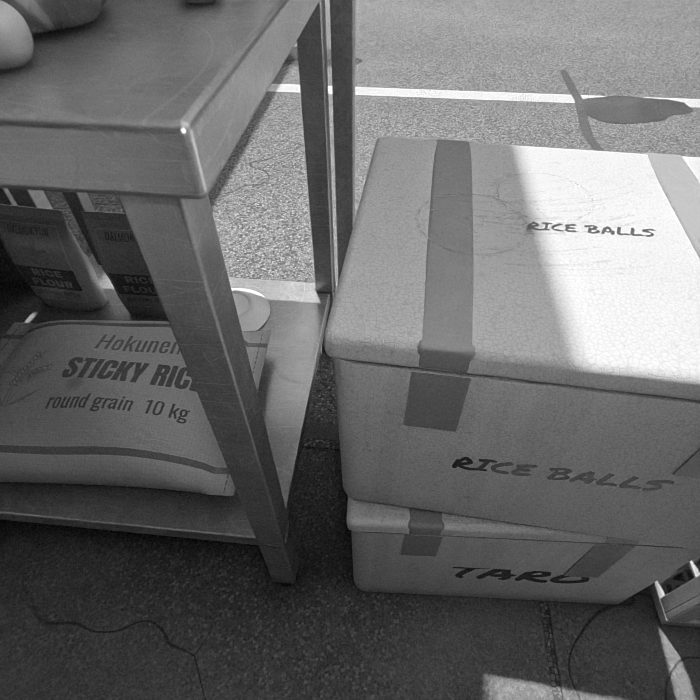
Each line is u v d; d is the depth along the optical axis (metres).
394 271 0.424
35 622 0.773
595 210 0.494
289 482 0.720
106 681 0.720
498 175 0.543
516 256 0.442
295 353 0.895
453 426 0.436
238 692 0.711
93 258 1.400
